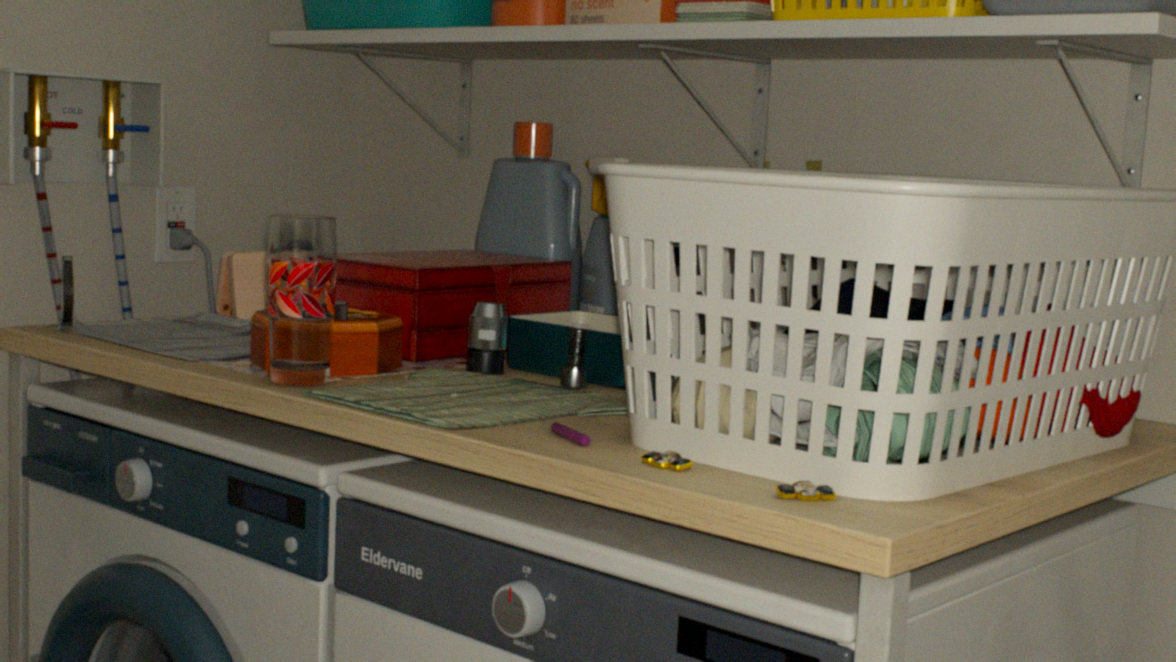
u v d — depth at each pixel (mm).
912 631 1167
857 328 1139
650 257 1386
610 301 1979
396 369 1697
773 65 1913
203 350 1753
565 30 1761
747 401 1268
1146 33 1310
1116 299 1355
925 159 1778
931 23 1446
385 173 2425
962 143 1745
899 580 1069
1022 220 1184
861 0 1822
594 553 1256
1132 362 1418
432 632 1405
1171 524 1611
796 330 1178
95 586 1728
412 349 1753
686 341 1260
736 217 1201
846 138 1848
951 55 1681
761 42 1632
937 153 1767
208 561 1645
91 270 2111
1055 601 1380
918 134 1782
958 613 1226
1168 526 1614
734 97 1957
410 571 1414
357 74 2431
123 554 1761
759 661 1148
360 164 2460
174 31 2164
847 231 1129
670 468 1239
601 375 1653
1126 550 1504
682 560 1220
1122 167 1615
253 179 2302
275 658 1573
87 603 1739
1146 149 1603
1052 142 1672
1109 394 1400
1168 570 1617
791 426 1198
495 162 2095
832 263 1144
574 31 1752
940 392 1156
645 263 1381
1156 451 1437
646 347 1384
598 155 2020
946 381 1156
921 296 1794
